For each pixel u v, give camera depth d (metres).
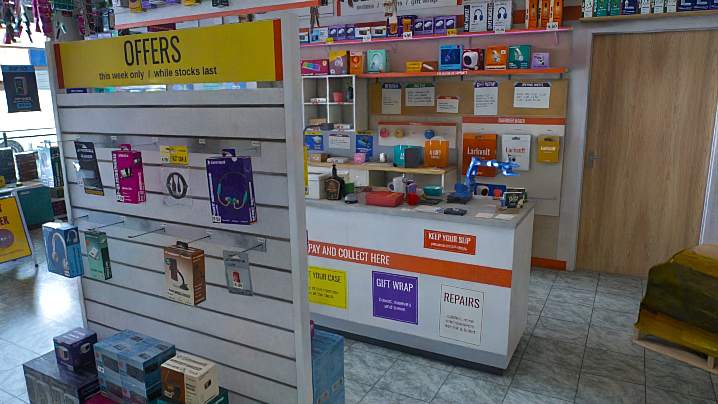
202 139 1.605
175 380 1.582
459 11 4.509
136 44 1.688
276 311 1.604
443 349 2.936
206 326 1.778
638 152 4.123
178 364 1.607
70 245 1.848
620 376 2.821
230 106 1.544
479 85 4.543
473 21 4.330
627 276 4.348
